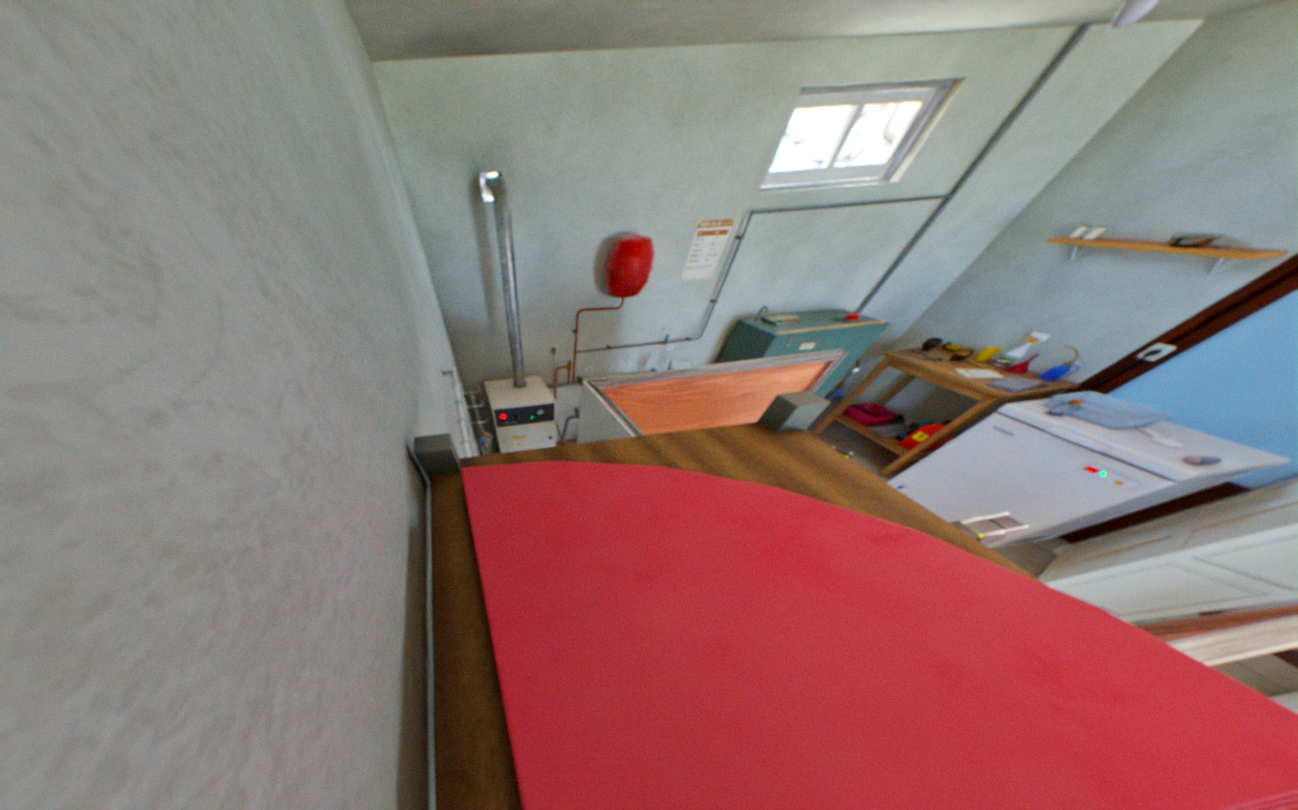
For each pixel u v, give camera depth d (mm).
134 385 79
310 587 126
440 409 688
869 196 1757
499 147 1408
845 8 1037
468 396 2491
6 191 64
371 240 405
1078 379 1879
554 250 1760
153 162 101
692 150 1503
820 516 245
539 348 2237
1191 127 1458
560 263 1817
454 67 1217
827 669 171
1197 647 445
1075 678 163
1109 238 1683
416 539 282
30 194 68
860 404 2764
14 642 51
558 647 187
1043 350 1970
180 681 73
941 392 2444
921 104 1538
